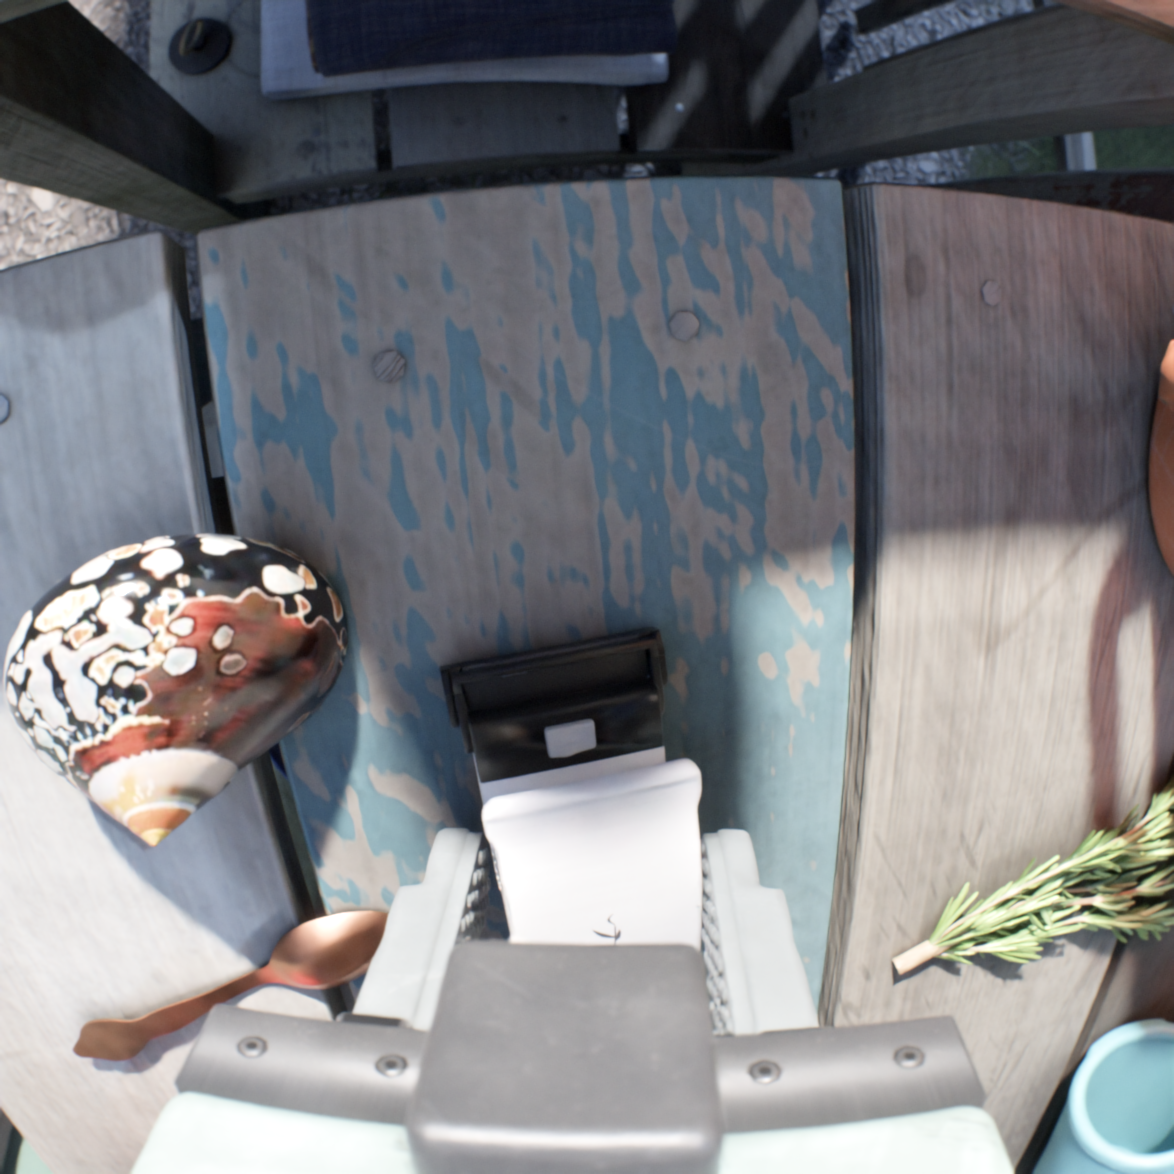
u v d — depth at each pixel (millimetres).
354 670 196
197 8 511
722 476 199
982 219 192
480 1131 75
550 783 191
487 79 563
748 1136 95
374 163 583
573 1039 88
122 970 208
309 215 164
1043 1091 330
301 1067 107
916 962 259
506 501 191
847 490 206
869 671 228
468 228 172
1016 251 196
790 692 220
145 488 174
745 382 193
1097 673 245
